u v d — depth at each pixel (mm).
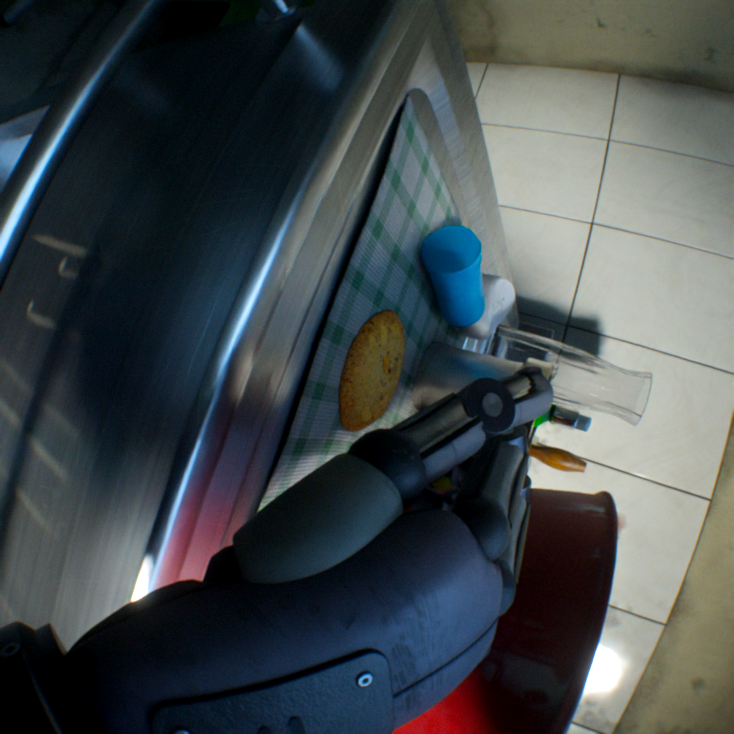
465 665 76
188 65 210
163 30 748
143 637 56
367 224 195
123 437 142
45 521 161
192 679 53
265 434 178
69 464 162
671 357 593
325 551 70
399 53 168
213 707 52
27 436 181
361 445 90
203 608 61
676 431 567
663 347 601
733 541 494
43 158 112
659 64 663
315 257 163
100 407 161
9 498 178
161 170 186
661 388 589
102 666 52
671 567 521
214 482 147
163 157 189
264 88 163
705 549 508
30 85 573
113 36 116
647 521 552
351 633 62
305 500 77
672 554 526
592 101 741
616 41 662
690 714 447
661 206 647
